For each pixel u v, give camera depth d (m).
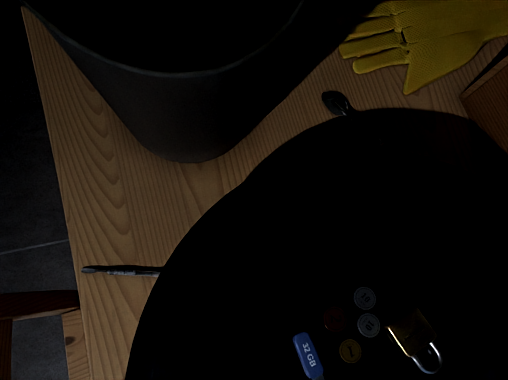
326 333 0.453
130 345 0.467
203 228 0.437
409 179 0.469
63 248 1.206
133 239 0.496
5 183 1.241
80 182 0.509
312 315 0.457
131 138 0.528
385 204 0.469
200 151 0.452
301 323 0.454
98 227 0.497
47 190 1.245
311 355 0.437
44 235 1.212
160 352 0.405
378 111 0.562
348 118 0.553
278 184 0.455
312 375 0.433
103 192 0.508
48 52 0.550
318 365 0.436
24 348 1.135
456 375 0.453
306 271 0.460
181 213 0.508
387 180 0.469
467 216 0.467
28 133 1.285
